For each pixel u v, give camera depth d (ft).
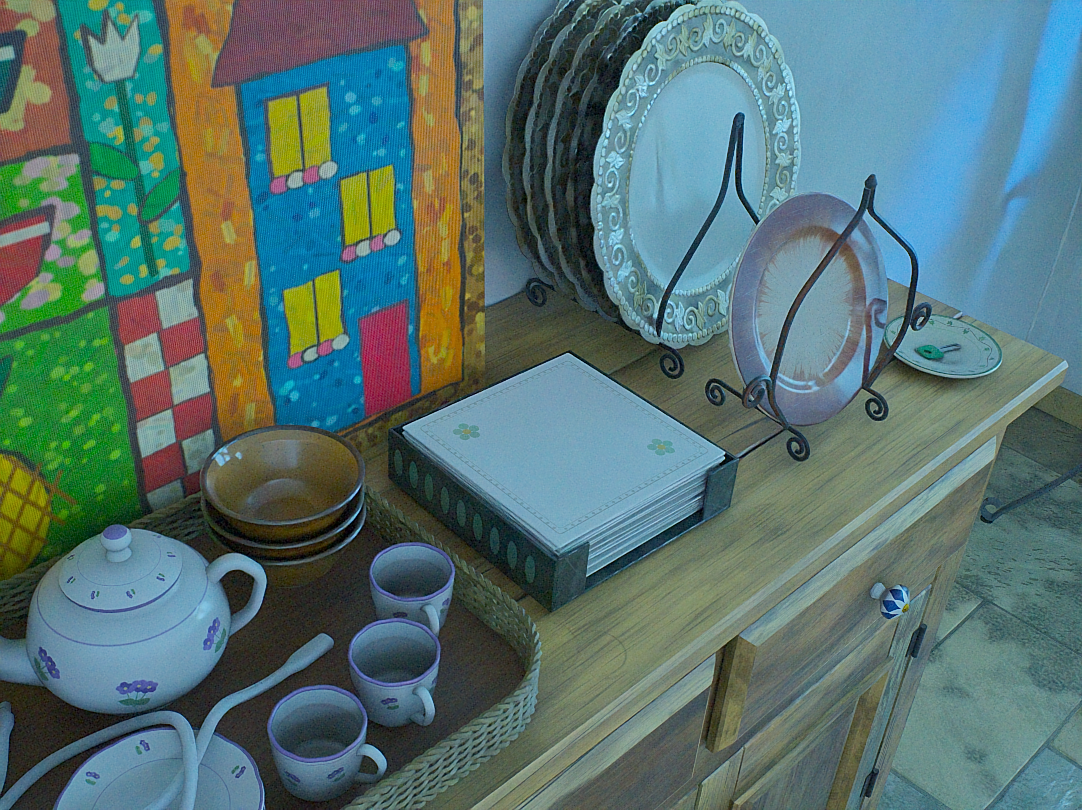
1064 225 8.283
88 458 2.978
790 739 4.345
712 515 3.498
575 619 3.160
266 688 2.785
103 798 2.449
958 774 6.545
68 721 2.722
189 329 3.040
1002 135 6.900
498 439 3.420
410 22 3.155
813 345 3.810
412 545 3.000
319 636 2.927
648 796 3.437
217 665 2.879
